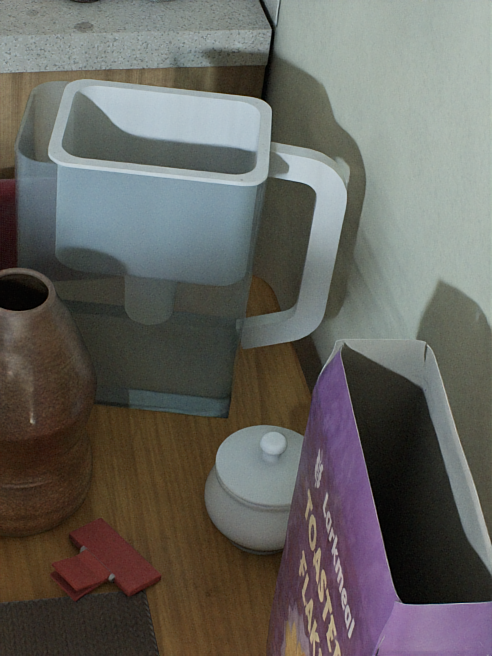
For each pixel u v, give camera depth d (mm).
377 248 1089
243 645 1000
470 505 748
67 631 990
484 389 903
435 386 809
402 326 1046
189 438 1145
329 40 1172
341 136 1158
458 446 761
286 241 1346
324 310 1140
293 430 1164
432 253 977
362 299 1134
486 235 884
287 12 1290
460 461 761
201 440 1145
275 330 1156
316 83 1216
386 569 689
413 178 1003
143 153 1114
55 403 973
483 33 865
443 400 791
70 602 1008
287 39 1296
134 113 1091
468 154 903
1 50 1275
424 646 687
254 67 1350
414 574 859
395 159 1036
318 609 808
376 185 1082
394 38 1020
